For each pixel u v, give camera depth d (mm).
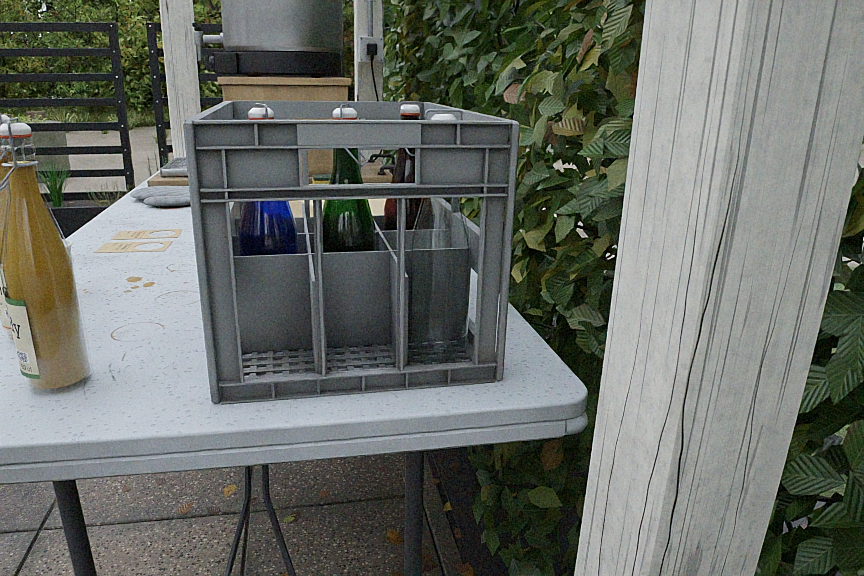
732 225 332
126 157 3299
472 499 1627
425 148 578
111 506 1561
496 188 605
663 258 371
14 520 1493
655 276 380
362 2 2144
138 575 1347
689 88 337
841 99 320
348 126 549
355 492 1651
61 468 548
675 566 411
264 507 1582
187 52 2087
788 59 307
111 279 962
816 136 324
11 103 3133
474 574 1381
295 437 583
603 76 1190
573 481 1086
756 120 314
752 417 380
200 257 558
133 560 1389
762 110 313
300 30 1684
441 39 1871
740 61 302
